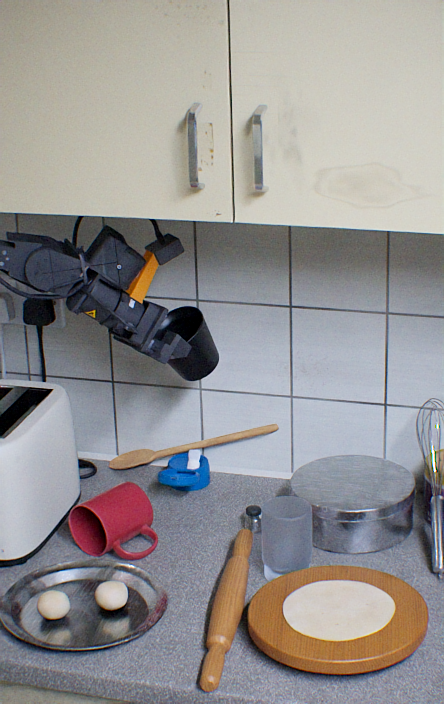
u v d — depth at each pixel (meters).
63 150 1.728
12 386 2.061
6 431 1.905
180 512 2.072
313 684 1.637
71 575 1.886
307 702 1.602
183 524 2.035
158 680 1.654
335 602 1.736
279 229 2.029
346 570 1.816
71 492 2.059
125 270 1.861
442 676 1.642
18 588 1.840
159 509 2.083
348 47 1.578
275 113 1.633
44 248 1.831
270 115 1.635
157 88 1.662
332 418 2.118
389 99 1.588
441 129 1.583
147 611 1.804
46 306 2.148
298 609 1.723
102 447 2.254
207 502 2.100
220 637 1.690
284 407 2.134
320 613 1.713
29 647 1.728
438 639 1.720
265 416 2.149
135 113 1.682
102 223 2.106
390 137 1.604
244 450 2.182
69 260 1.836
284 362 2.106
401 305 2.019
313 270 2.038
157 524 2.037
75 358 2.207
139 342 1.892
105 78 1.676
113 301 1.879
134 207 1.729
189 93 1.653
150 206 1.723
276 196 1.671
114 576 1.882
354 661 1.614
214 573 1.897
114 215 1.741
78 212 1.753
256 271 2.064
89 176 1.731
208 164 1.680
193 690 1.637
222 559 1.933
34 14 1.670
